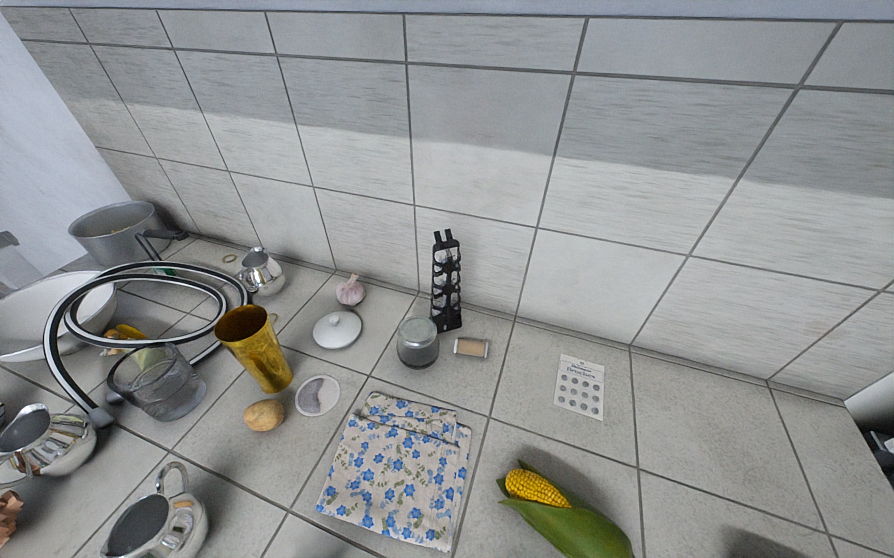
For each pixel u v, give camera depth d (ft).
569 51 1.147
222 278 2.297
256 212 2.315
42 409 1.354
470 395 1.682
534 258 1.747
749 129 1.113
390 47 1.338
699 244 1.408
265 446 1.505
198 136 2.039
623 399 1.660
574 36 1.117
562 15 1.098
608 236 1.527
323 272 2.404
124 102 2.075
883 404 1.583
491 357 1.851
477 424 1.572
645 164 1.287
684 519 1.290
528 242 1.698
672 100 1.135
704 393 1.680
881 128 1.005
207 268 2.315
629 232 1.481
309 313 2.108
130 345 1.670
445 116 1.437
